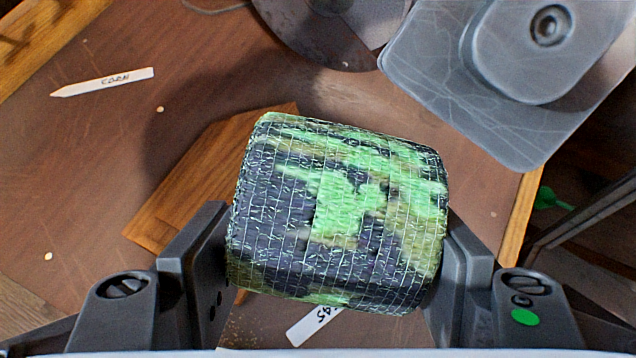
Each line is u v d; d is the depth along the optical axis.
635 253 1.132
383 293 0.092
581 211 0.901
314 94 0.472
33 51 0.477
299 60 0.497
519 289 0.072
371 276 0.090
